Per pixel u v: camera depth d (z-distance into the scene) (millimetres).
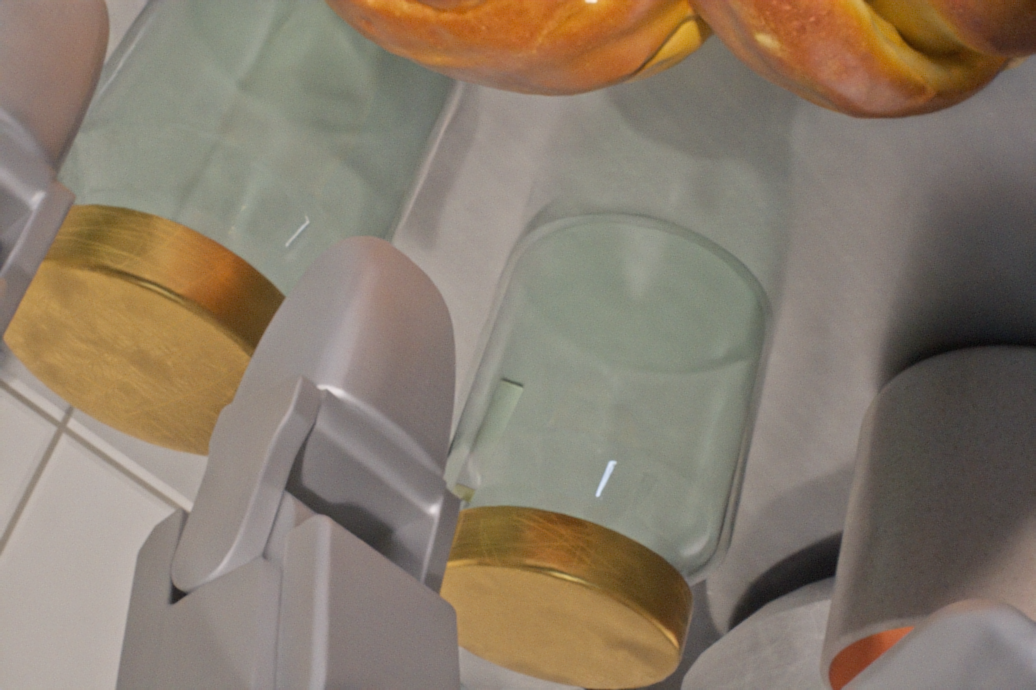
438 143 327
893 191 297
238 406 151
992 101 268
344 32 304
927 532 297
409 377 156
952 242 304
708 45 278
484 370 402
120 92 343
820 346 349
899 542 302
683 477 421
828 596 409
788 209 311
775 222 316
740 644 434
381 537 159
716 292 343
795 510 418
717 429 394
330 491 154
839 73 215
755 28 210
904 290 322
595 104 301
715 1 213
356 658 121
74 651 503
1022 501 292
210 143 351
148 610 138
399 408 153
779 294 337
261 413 146
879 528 310
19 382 511
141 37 324
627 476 429
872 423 338
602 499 446
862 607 301
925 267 314
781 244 322
